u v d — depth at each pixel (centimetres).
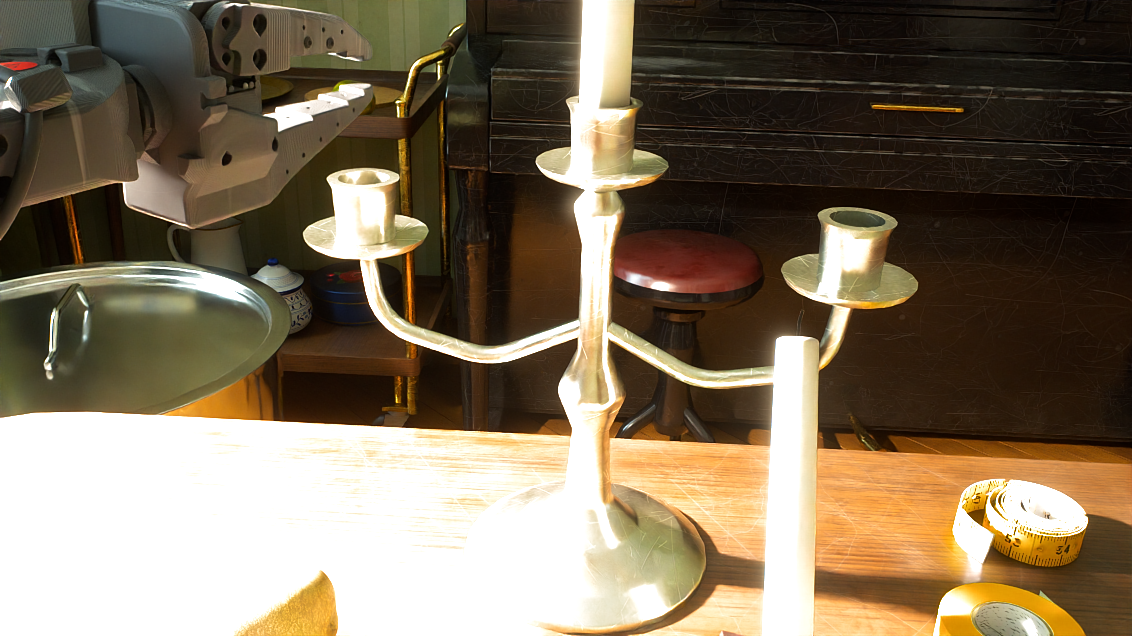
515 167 162.4
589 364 46.7
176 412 114.1
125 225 236.4
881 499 57.3
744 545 52.9
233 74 30.1
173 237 227.6
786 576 43.0
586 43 41.2
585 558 48.5
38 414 63.3
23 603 47.2
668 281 164.8
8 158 23.4
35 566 49.7
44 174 24.2
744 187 186.8
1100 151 156.7
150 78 28.5
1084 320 194.0
